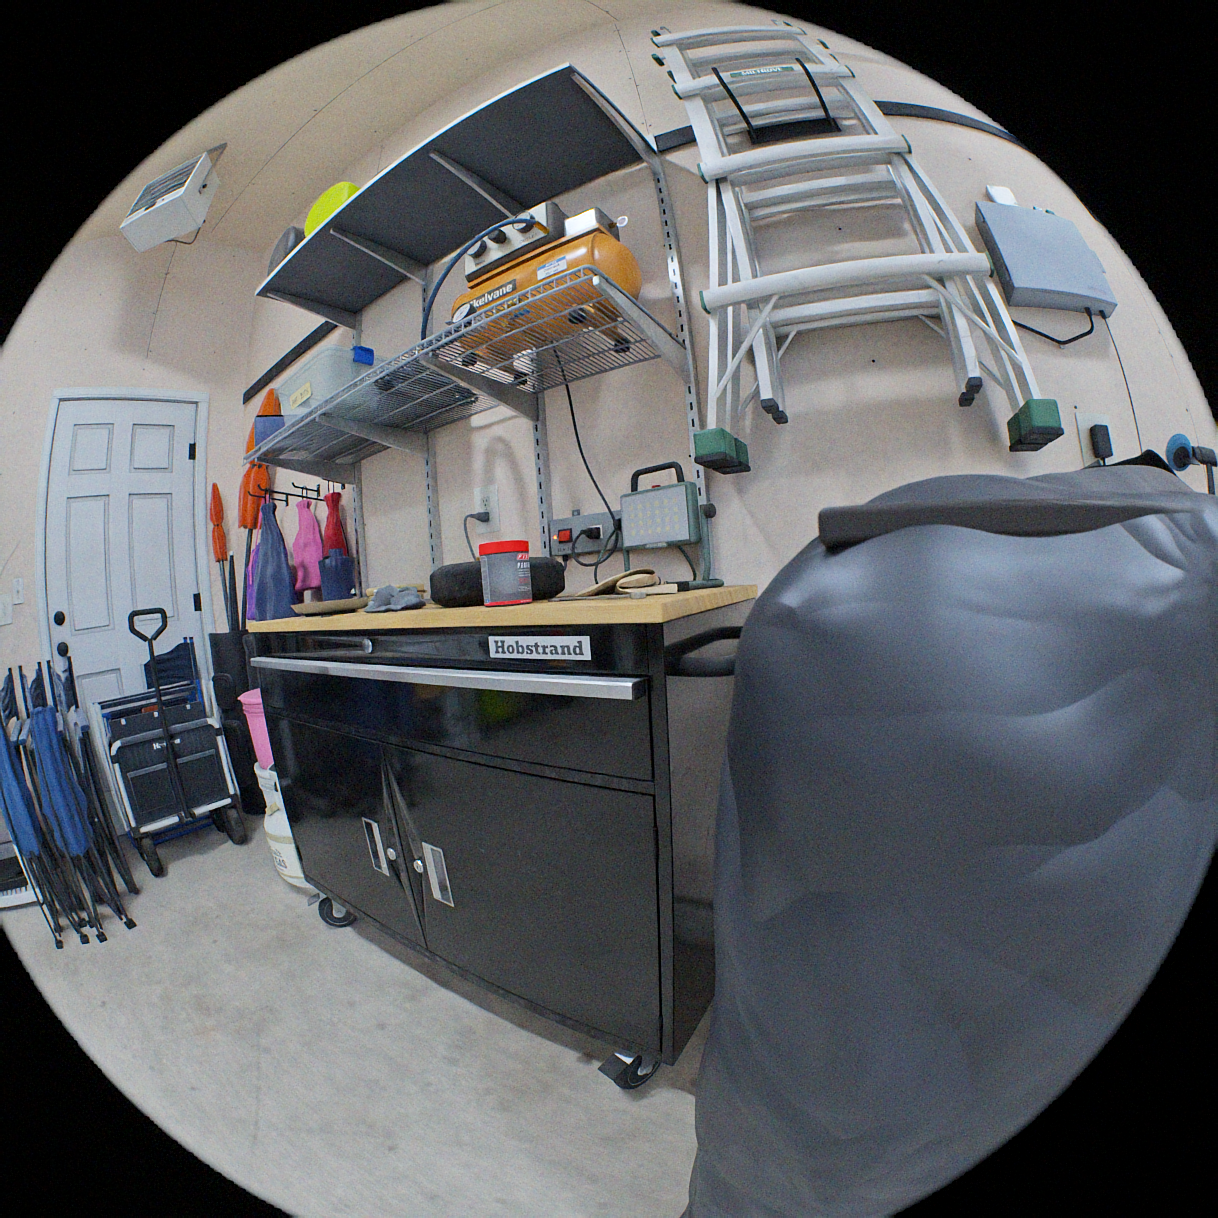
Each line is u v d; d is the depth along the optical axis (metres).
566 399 1.203
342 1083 0.724
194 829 1.840
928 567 0.156
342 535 1.715
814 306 0.792
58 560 1.450
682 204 0.955
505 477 1.335
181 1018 0.768
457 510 1.443
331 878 1.169
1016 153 0.420
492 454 1.349
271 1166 0.405
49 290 0.874
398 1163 0.535
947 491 0.172
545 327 0.956
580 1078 0.794
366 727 0.938
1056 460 0.673
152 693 1.733
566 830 0.705
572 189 1.091
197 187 1.033
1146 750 0.104
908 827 0.150
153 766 1.480
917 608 0.153
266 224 1.848
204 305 1.888
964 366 0.620
